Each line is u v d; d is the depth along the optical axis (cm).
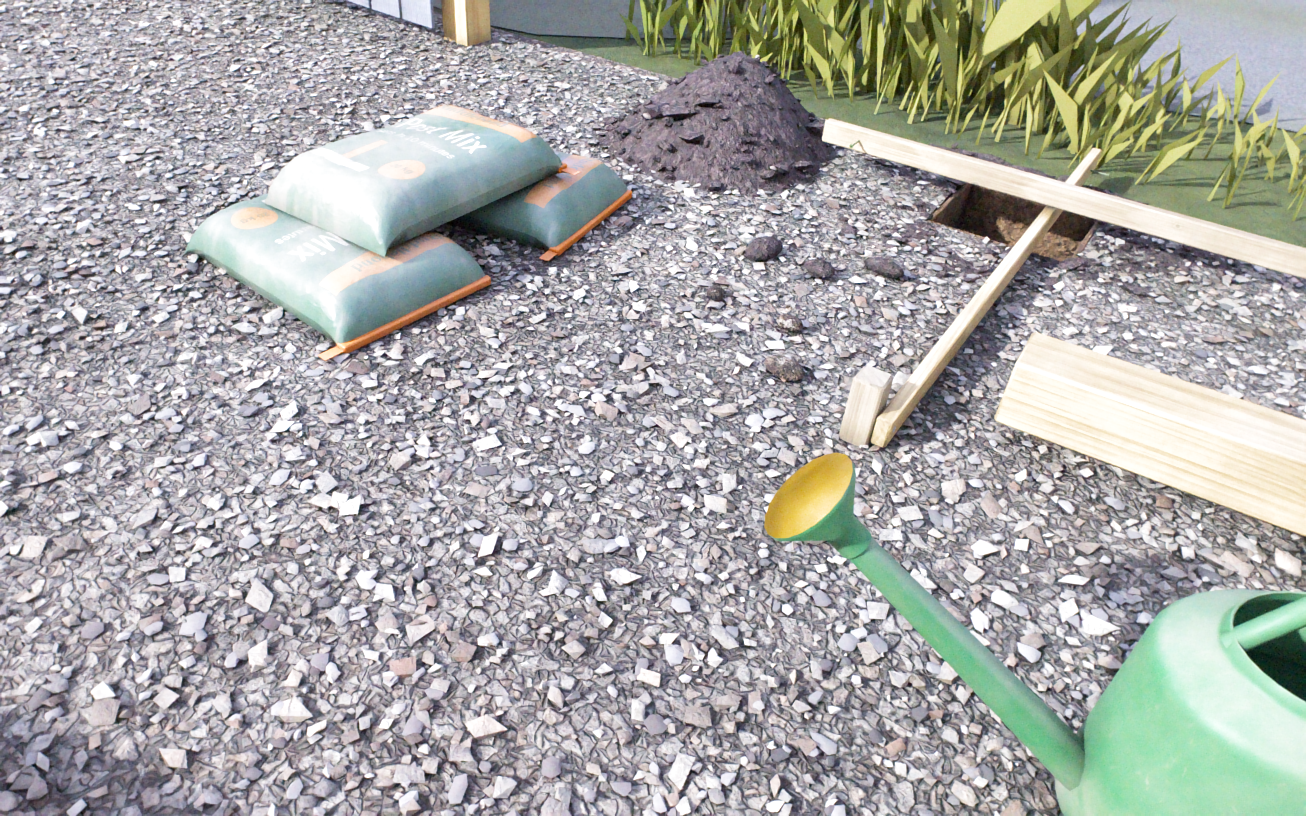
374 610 100.0
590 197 173.5
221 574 102.8
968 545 113.1
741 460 123.5
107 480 114.2
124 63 234.3
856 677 95.9
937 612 76.1
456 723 89.6
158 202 173.6
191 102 215.6
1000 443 129.7
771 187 193.3
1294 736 65.8
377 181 144.6
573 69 250.2
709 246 172.3
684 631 100.2
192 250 156.7
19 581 100.8
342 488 114.9
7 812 79.7
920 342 149.6
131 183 180.0
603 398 132.0
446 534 109.8
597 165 178.4
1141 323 158.0
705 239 174.4
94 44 243.0
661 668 96.3
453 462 119.6
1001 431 131.7
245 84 224.6
